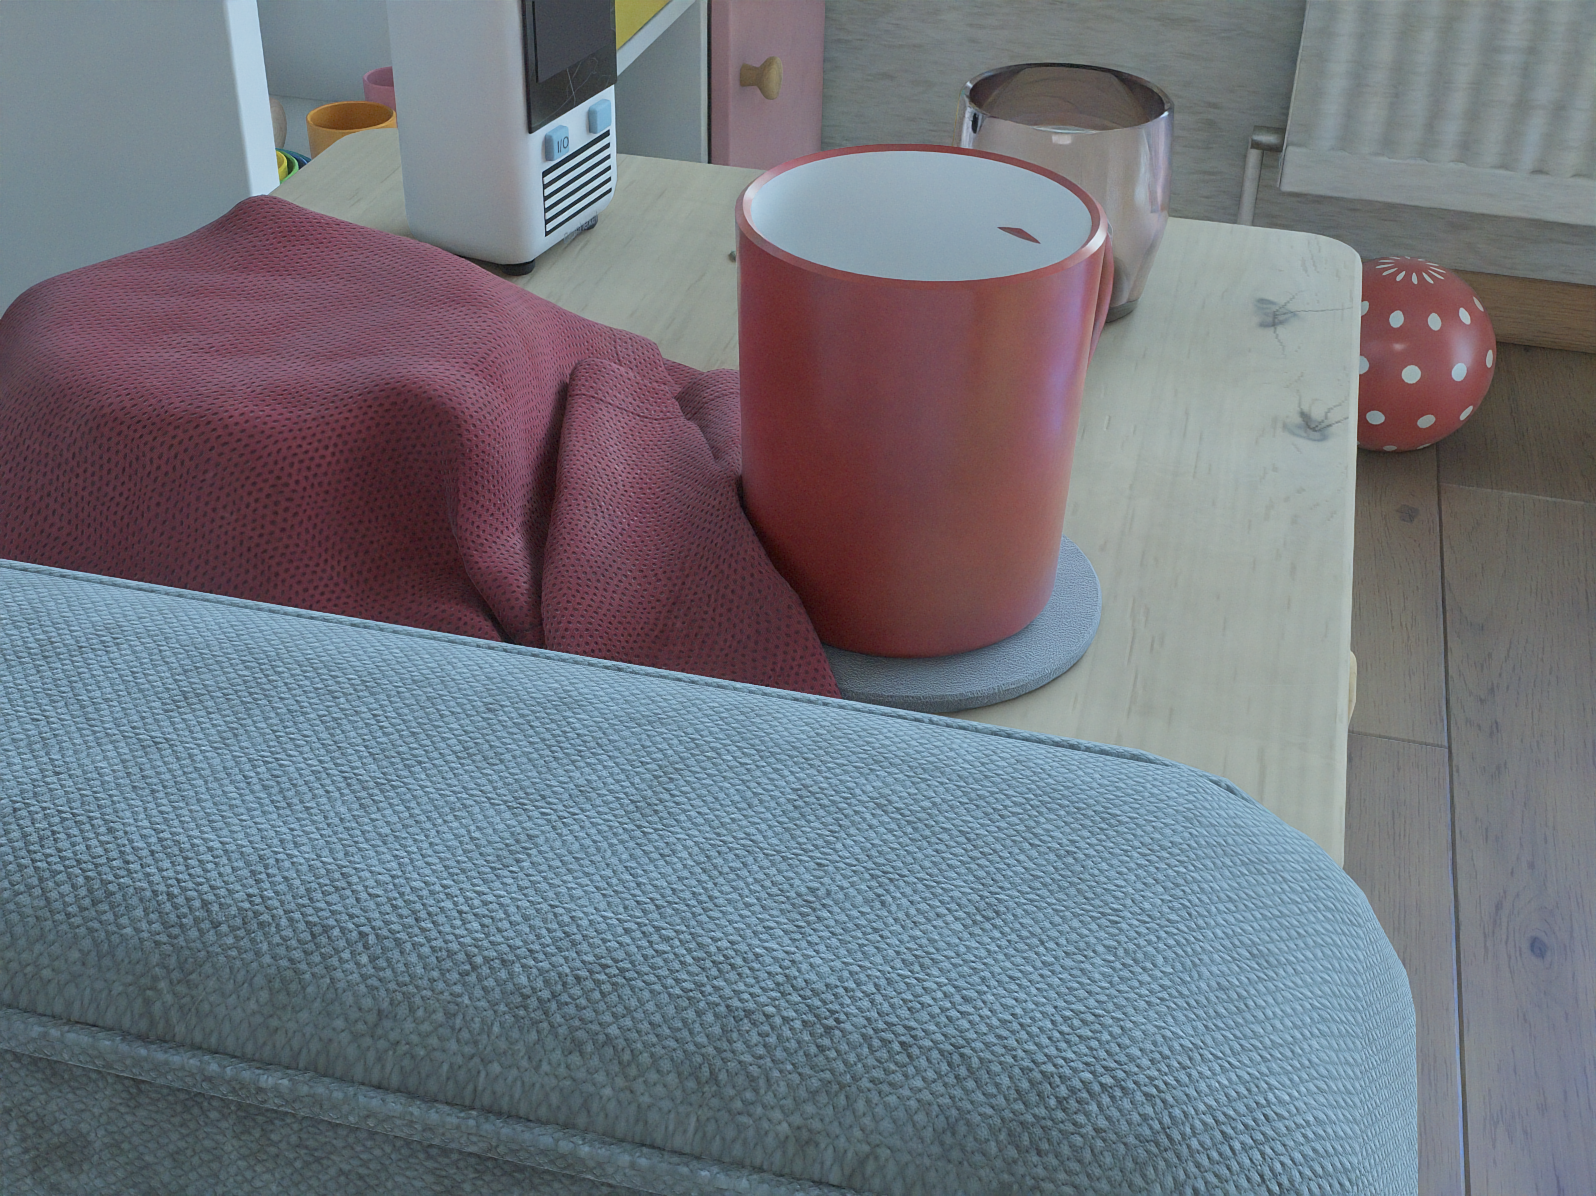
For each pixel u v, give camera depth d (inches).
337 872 10.98
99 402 17.94
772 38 63.13
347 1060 10.35
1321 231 71.98
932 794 11.67
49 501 17.82
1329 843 16.23
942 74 72.38
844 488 16.93
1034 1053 10.03
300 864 11.03
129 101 32.60
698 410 20.76
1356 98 65.38
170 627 12.99
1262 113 70.25
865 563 17.29
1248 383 23.23
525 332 20.01
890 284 15.75
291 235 20.88
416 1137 10.12
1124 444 21.90
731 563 17.72
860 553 17.25
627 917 10.72
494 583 17.80
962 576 17.38
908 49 72.20
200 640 12.85
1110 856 11.26
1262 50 69.09
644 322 24.25
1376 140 66.09
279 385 18.15
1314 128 66.19
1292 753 17.24
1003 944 10.62
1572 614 56.64
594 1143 9.99
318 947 10.63
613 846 11.20
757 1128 9.94
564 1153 9.97
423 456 18.20
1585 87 63.36
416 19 23.57
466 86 23.75
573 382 20.63
